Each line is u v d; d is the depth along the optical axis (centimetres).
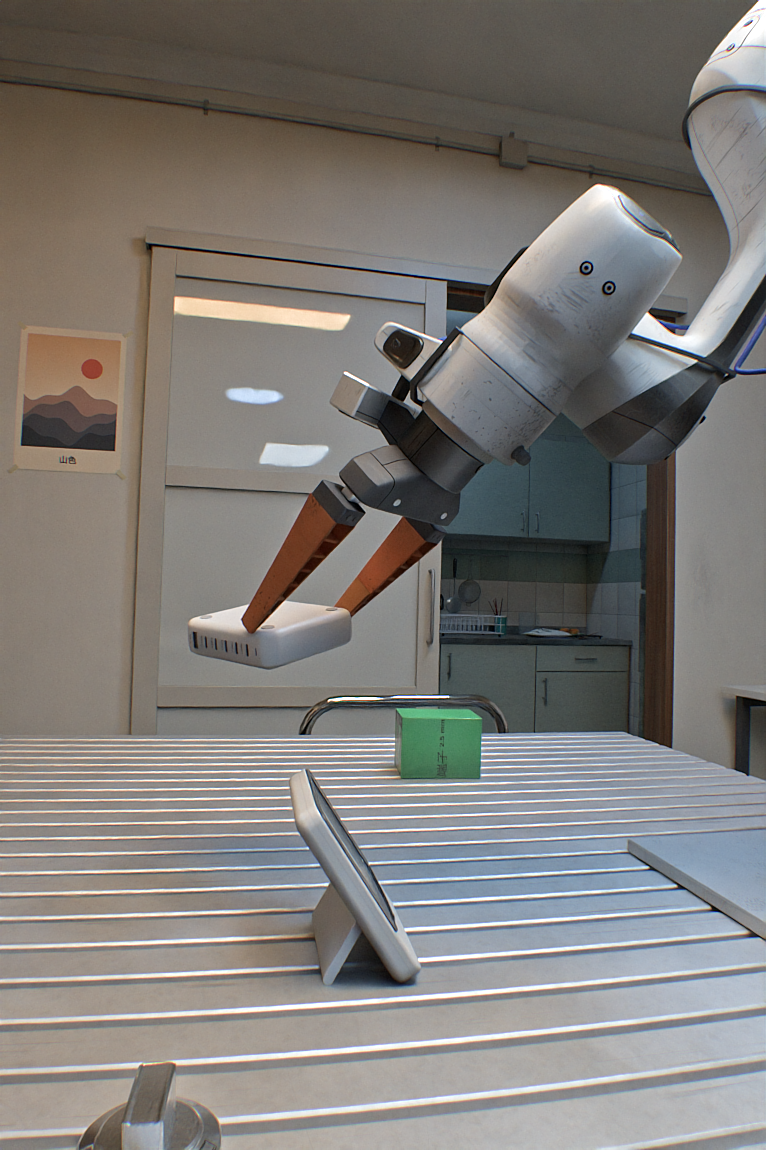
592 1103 30.4
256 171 223.8
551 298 43.8
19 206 208.0
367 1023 36.3
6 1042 33.3
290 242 225.5
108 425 211.6
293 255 220.5
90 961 41.6
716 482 256.4
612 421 53.0
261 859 59.7
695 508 254.1
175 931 46.0
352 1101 30.3
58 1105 29.2
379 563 59.8
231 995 38.6
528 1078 32.1
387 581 60.7
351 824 70.0
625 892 55.0
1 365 205.7
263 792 80.8
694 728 251.2
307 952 43.8
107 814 70.4
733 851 60.4
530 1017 37.2
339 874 39.5
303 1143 27.7
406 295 229.0
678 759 103.7
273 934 46.1
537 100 233.6
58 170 210.7
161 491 210.5
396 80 226.4
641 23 198.7
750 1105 30.1
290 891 53.2
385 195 232.9
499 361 45.3
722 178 53.9
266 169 224.6
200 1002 37.8
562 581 488.4
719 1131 28.6
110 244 213.4
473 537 458.2
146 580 208.7
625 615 443.4
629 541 441.9
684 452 253.9
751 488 259.7
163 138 217.8
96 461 210.6
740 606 256.9
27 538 205.8
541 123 241.6
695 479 254.6
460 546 473.3
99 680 208.9
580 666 426.4
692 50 207.8
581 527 456.7
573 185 248.1
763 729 257.5
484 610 475.5
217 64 217.6
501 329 45.6
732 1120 29.2
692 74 217.8
